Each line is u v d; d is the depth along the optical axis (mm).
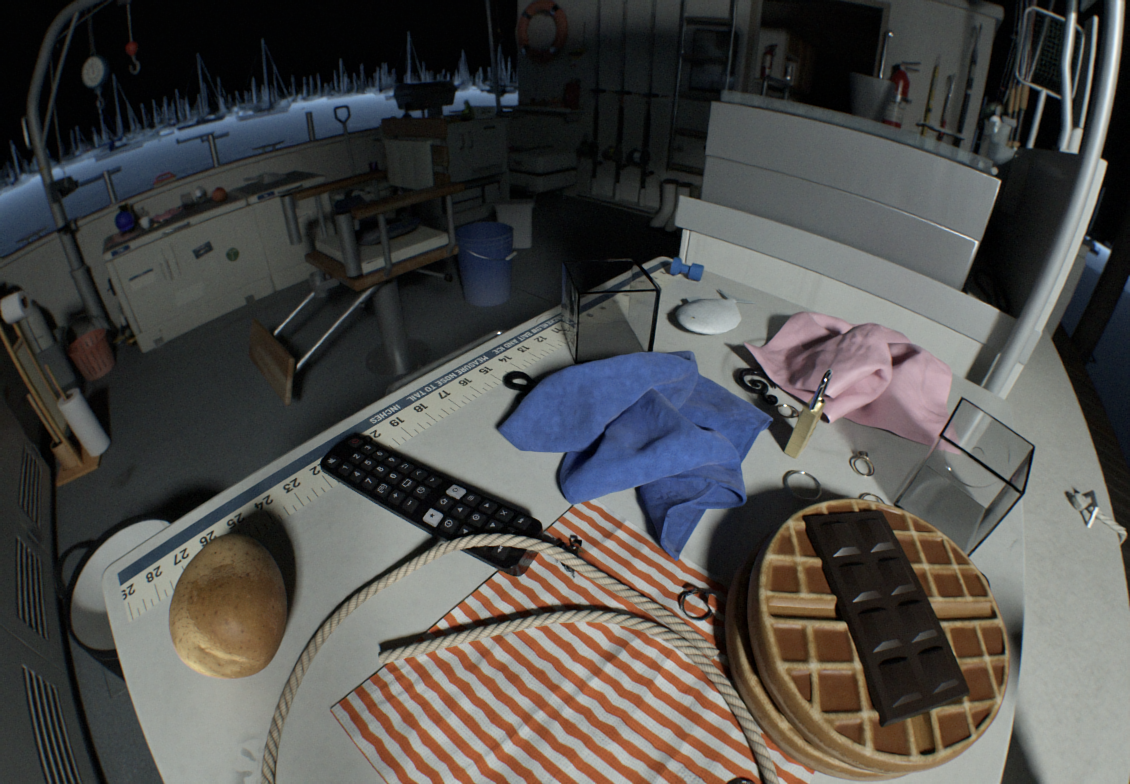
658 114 3226
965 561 224
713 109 593
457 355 500
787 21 3465
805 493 322
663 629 233
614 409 338
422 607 249
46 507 1040
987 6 1359
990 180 388
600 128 3621
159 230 1801
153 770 611
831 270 581
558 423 348
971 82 1675
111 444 1429
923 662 172
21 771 295
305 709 192
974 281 584
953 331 495
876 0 1808
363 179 1673
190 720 171
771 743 185
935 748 139
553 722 199
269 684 199
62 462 1247
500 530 270
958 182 419
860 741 151
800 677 180
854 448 361
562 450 341
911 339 543
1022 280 483
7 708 371
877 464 345
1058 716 189
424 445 355
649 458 305
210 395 1712
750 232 639
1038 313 375
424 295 2440
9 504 786
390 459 314
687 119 3100
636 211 3823
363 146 3124
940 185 437
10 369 1213
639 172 3609
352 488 299
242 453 1456
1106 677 195
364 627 235
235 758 162
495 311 2297
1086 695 191
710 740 189
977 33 1520
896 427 369
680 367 369
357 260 1308
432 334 2112
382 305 1738
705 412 371
